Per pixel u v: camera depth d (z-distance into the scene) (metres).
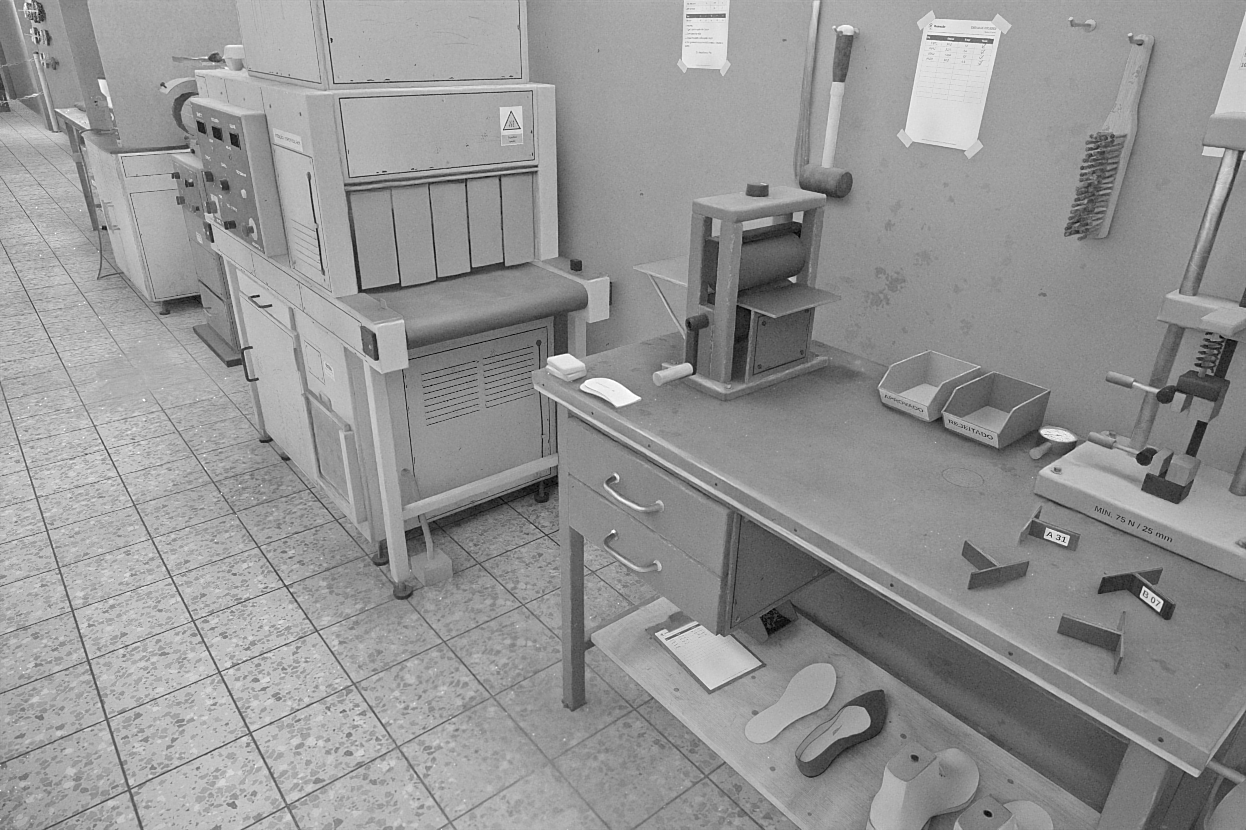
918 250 1.604
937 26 1.458
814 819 1.483
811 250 1.571
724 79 1.870
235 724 1.920
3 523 2.646
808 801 1.517
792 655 1.867
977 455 1.340
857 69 1.603
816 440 1.377
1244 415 1.251
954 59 1.450
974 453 1.346
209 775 1.790
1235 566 1.044
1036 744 1.694
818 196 1.524
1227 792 0.929
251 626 2.227
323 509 2.760
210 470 2.979
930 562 1.070
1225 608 0.997
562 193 2.478
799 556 1.515
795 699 1.744
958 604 0.993
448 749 1.867
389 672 2.082
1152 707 0.848
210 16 4.112
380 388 2.064
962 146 1.480
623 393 1.513
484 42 2.117
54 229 6.162
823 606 2.074
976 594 1.011
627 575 2.466
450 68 2.083
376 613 2.286
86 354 3.952
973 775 1.519
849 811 1.500
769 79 1.773
